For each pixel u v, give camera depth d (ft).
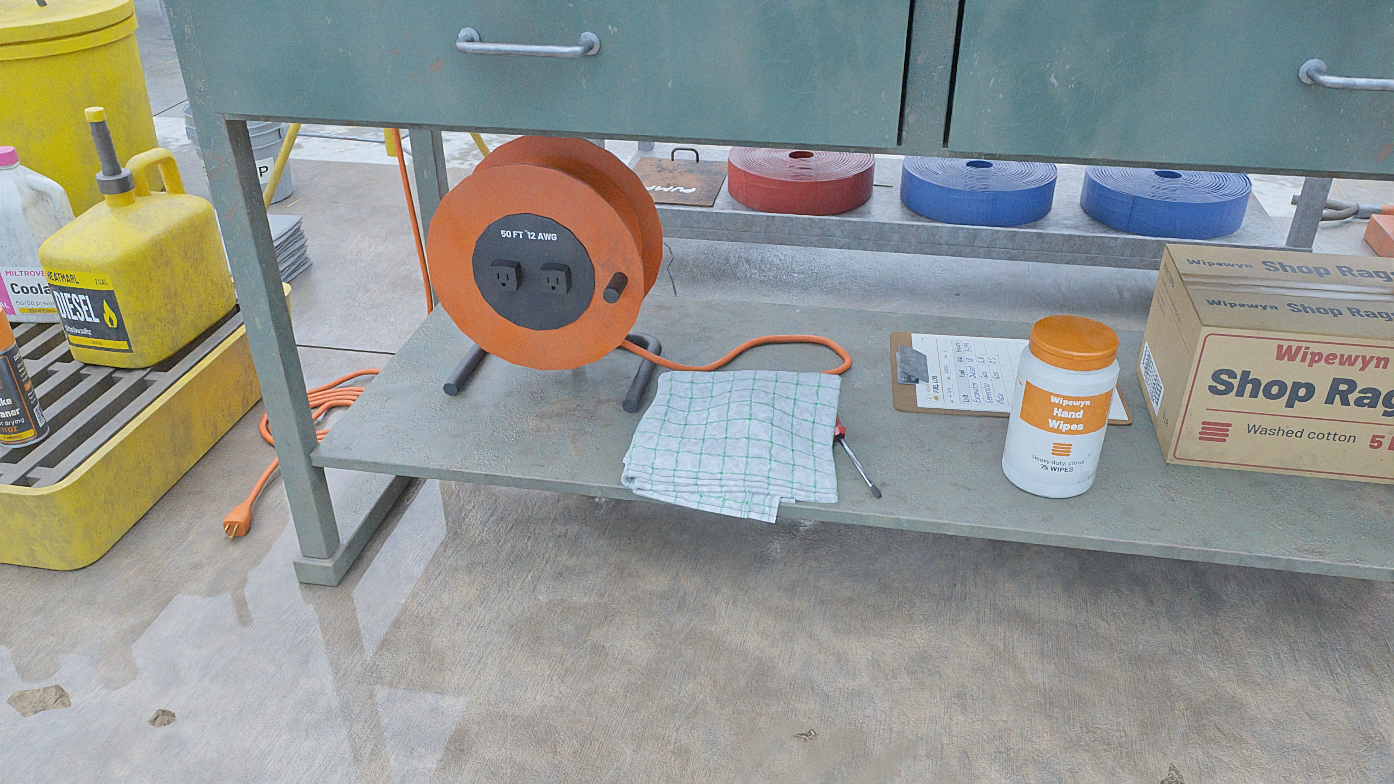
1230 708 4.294
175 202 5.832
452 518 5.373
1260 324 4.189
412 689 4.412
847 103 3.344
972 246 7.028
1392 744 4.136
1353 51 3.014
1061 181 8.024
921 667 4.494
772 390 4.695
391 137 7.931
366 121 3.760
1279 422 4.348
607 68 3.426
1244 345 4.210
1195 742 4.151
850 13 3.207
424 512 5.416
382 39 3.514
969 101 3.274
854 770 4.051
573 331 4.839
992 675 4.453
